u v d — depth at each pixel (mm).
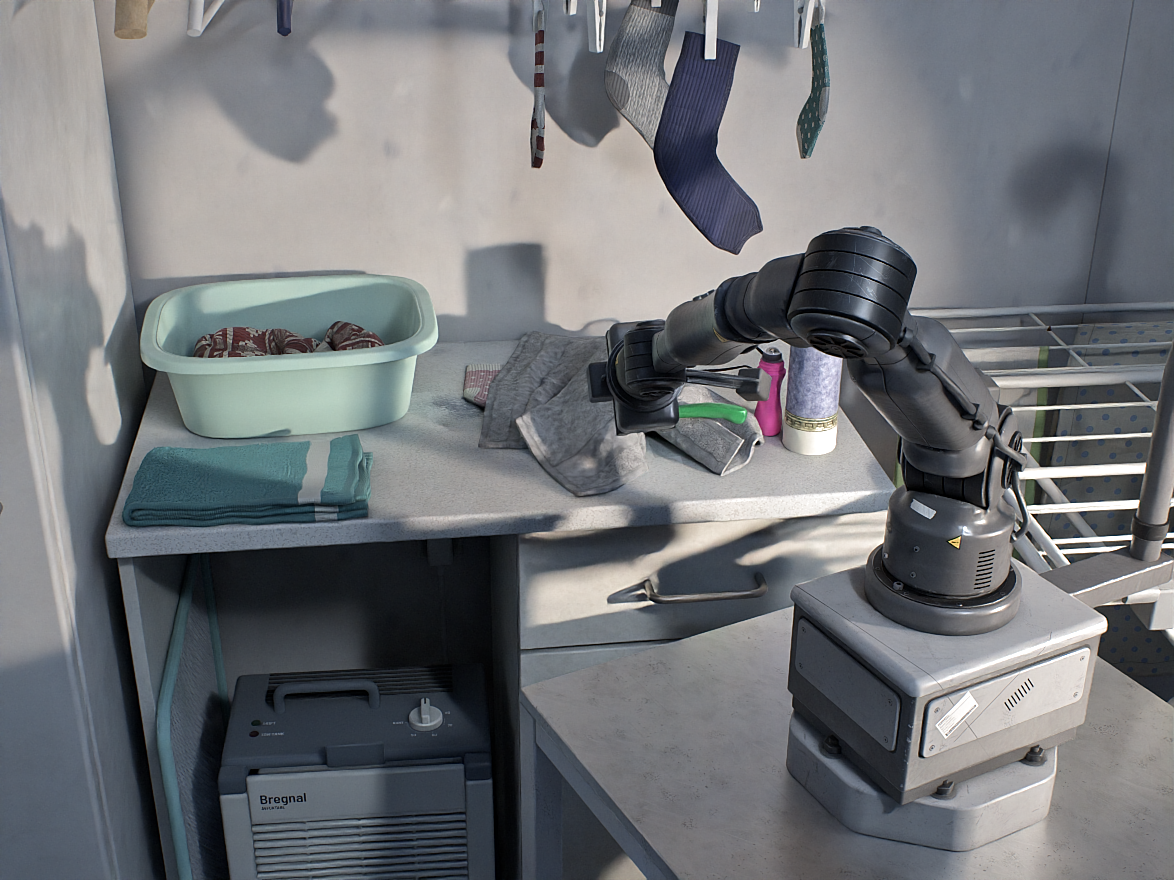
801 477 1666
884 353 951
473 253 1974
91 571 1574
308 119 1867
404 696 1930
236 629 2174
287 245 1934
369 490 1606
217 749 2124
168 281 1933
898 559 1225
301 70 1840
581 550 1642
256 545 1561
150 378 1987
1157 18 1964
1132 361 2060
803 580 1700
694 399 1753
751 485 1647
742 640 1522
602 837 1824
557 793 1482
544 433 1721
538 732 1427
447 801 1831
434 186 1927
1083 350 2045
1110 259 2110
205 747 2011
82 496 1550
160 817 1744
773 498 1624
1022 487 2038
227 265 1935
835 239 934
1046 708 1248
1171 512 2174
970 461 1134
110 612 1662
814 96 1656
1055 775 1330
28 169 1390
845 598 1264
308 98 1856
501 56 1867
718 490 1636
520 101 1895
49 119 1488
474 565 2183
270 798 1801
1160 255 2118
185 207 1894
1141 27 1966
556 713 1407
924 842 1243
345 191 1914
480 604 2214
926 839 1241
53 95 1511
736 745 1366
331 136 1881
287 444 1676
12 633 1437
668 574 1671
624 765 1338
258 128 1863
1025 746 1267
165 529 1546
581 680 1456
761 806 1289
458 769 1812
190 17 1352
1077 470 1604
